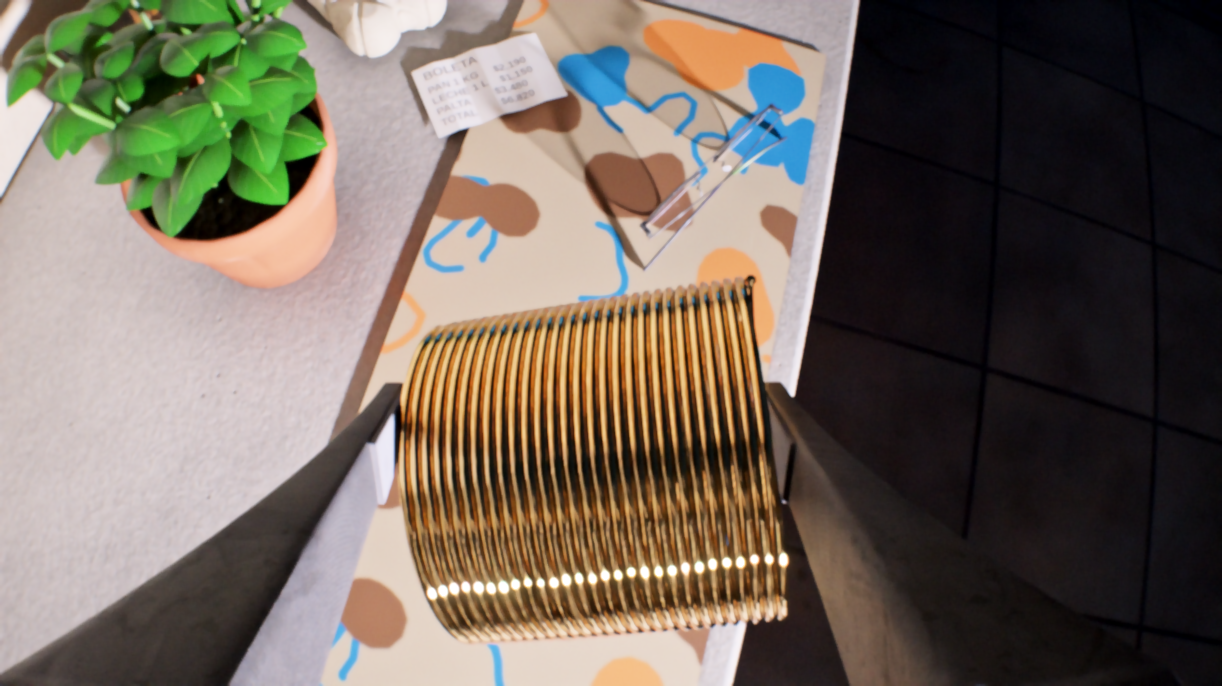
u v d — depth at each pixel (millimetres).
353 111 500
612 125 509
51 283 442
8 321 431
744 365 125
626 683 396
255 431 426
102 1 299
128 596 77
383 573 404
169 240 359
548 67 520
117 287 446
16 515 393
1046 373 1361
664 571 124
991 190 1485
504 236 476
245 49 290
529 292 465
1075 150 1546
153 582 79
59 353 428
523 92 511
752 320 131
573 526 124
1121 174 1540
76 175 469
